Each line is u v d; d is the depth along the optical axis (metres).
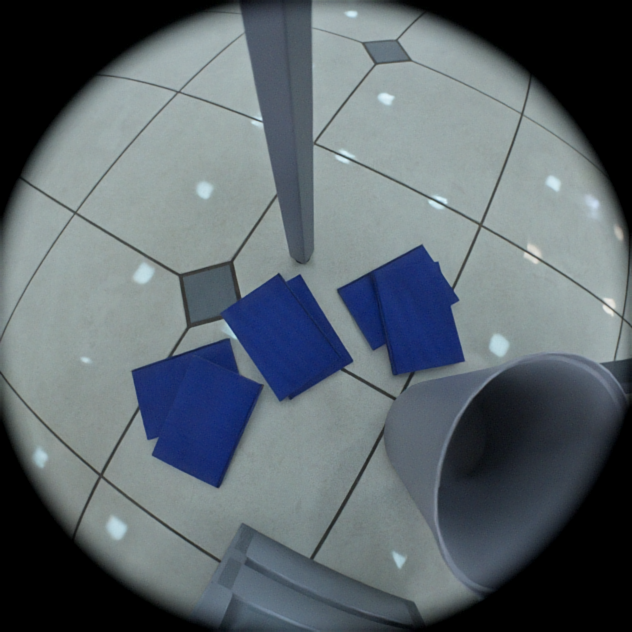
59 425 0.485
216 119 0.623
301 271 0.544
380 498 0.462
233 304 0.509
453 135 0.611
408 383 0.502
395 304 0.507
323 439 0.482
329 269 0.544
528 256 0.549
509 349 0.511
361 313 0.515
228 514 0.457
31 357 0.512
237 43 0.685
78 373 0.506
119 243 0.560
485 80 0.655
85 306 0.533
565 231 0.562
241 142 0.607
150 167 0.598
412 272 0.519
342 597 0.370
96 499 0.459
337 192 0.578
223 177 0.588
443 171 0.589
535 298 0.531
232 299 0.533
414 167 0.591
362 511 0.458
